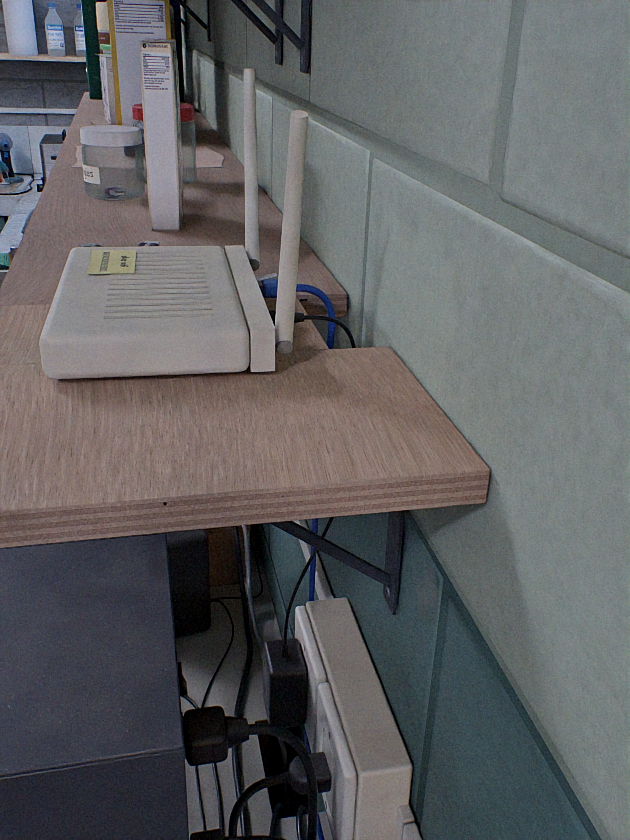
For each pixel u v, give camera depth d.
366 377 0.468
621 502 0.275
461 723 0.441
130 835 0.423
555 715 0.334
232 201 0.905
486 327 0.373
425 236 0.444
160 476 0.360
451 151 0.404
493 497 0.378
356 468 0.372
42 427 0.399
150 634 0.475
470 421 0.398
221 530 1.117
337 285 0.630
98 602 0.500
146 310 0.467
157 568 0.532
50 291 0.593
